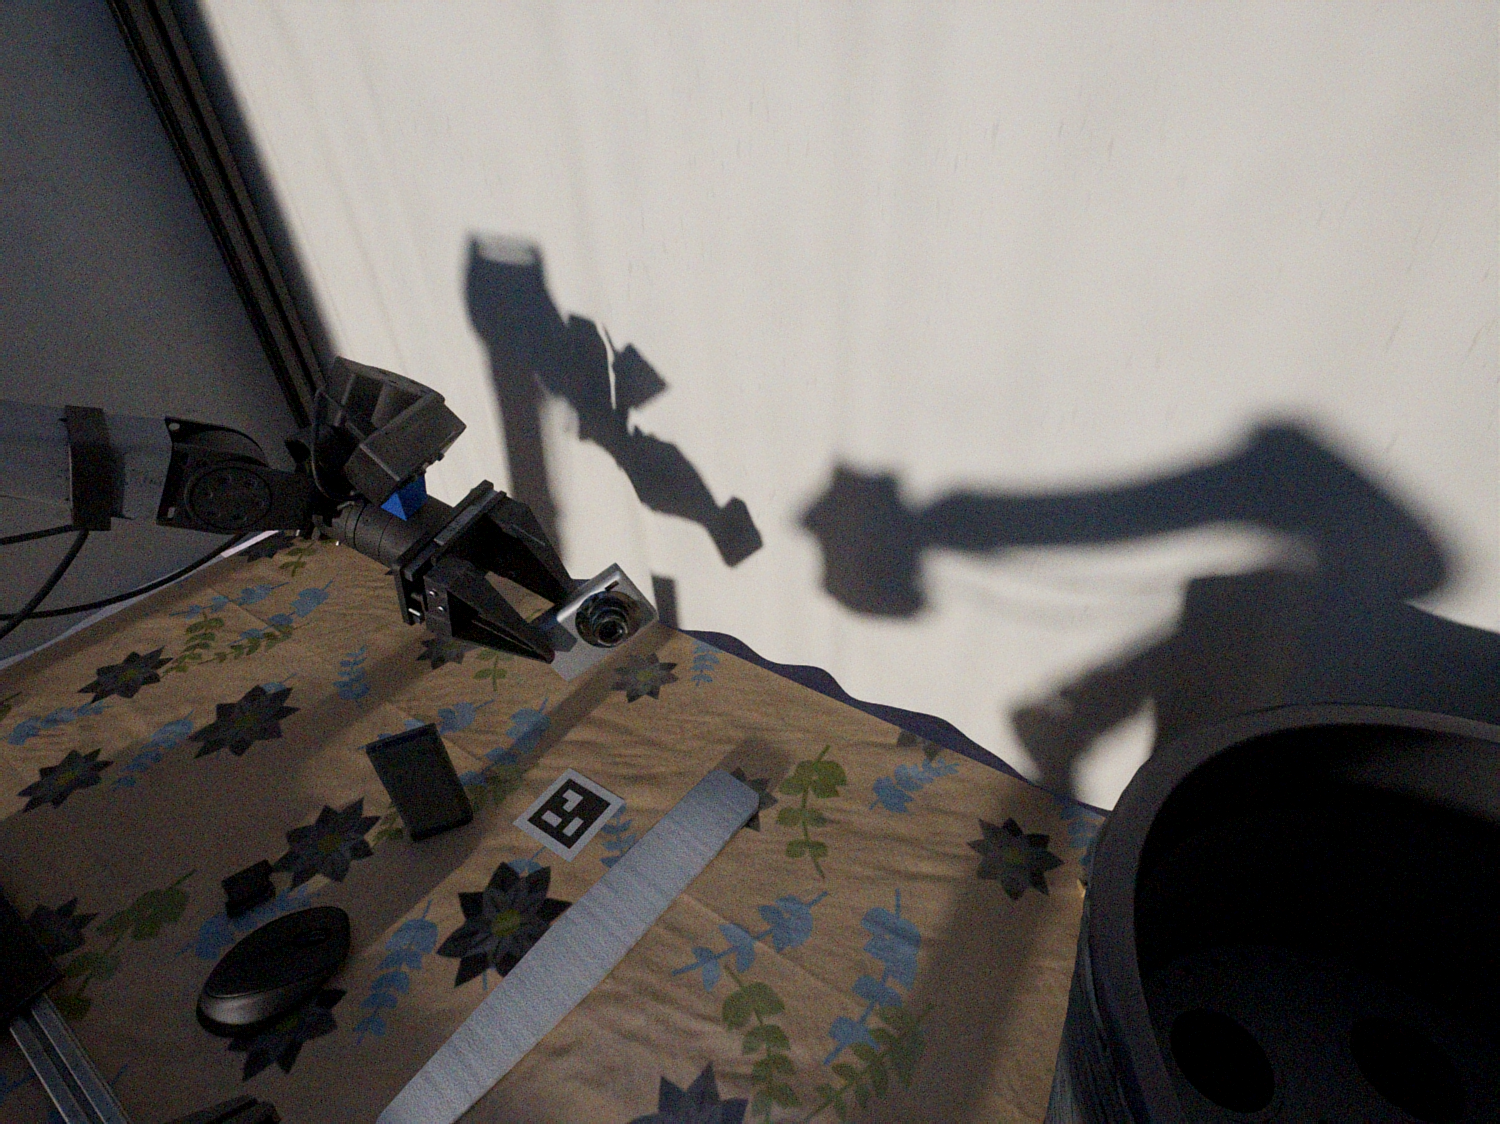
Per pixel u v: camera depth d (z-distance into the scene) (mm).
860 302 498
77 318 781
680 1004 498
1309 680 472
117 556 888
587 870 581
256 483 473
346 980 521
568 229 621
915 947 522
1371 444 392
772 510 650
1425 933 365
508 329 718
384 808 636
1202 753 318
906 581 615
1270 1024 371
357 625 837
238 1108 304
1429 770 332
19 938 531
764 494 643
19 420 408
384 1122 446
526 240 659
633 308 606
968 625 609
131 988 524
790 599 705
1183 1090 350
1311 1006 376
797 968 514
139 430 447
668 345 618
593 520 832
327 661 791
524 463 814
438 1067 468
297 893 576
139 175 797
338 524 527
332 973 526
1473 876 342
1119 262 401
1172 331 399
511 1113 453
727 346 583
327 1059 482
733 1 445
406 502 512
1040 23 376
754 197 504
